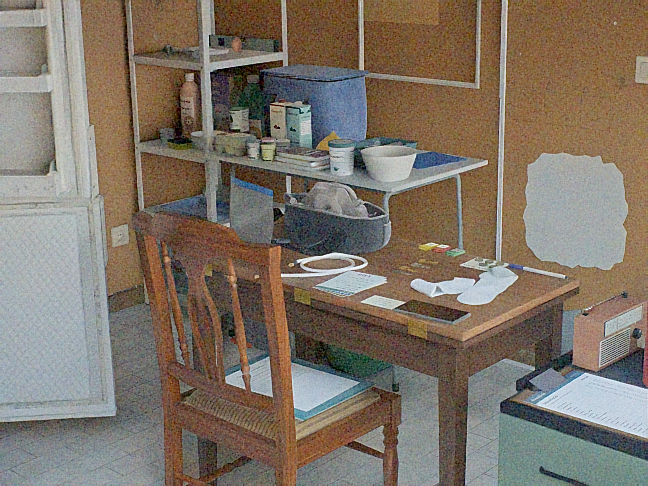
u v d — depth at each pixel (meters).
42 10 2.939
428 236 4.296
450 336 2.353
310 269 2.745
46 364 3.387
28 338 3.360
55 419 3.721
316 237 2.900
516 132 3.925
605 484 2.182
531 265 4.004
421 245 2.921
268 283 2.383
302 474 3.323
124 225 4.691
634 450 2.120
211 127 4.310
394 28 4.189
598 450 2.176
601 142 3.709
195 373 2.671
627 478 2.145
